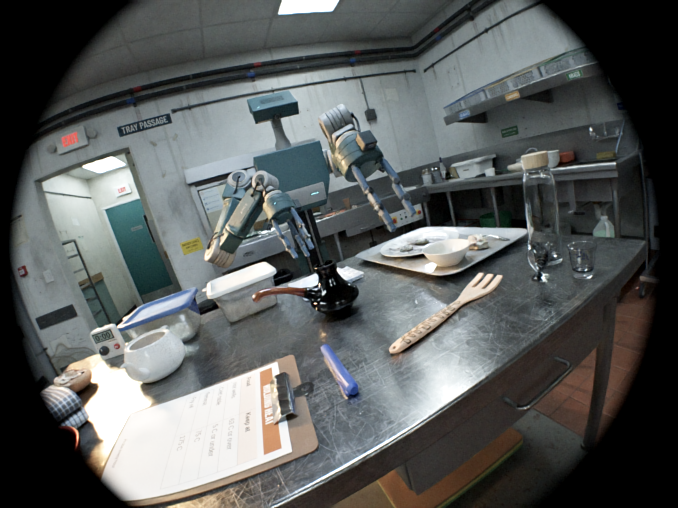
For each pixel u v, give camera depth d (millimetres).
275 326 667
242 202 967
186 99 2539
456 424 324
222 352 610
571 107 2043
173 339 588
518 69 2323
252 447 326
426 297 594
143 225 5393
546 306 433
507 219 2551
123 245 5294
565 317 392
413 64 3362
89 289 3905
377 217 2779
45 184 3399
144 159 2476
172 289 5726
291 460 298
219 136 2693
